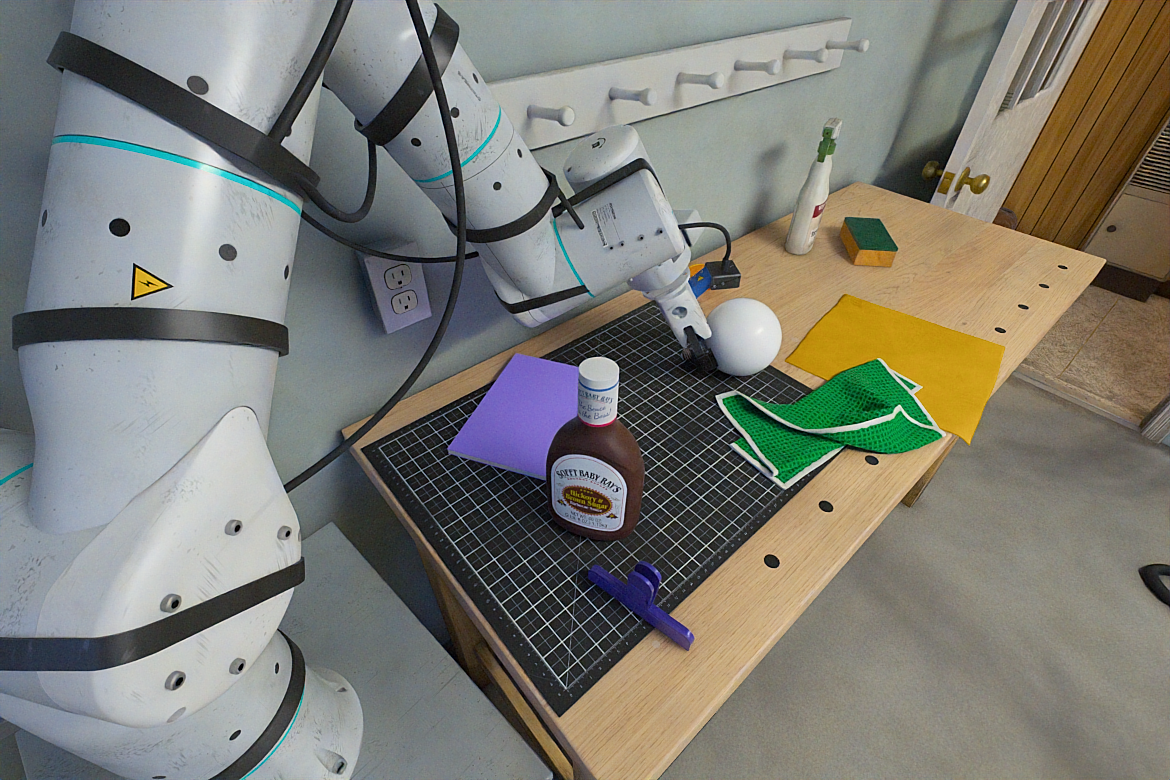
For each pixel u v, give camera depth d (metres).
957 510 1.768
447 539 0.661
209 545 0.256
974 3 1.503
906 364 0.926
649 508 0.698
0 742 0.711
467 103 0.438
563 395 0.841
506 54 0.695
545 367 0.891
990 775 1.229
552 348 0.950
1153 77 2.472
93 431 0.235
